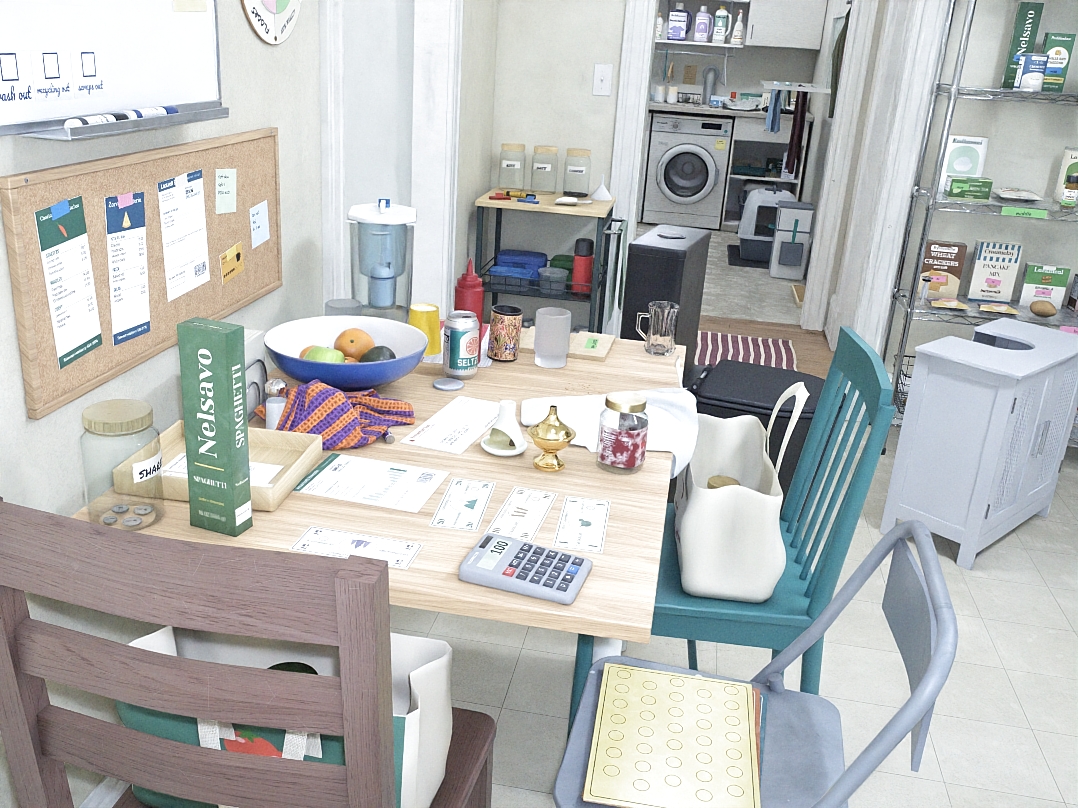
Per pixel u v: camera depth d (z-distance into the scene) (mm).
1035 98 3473
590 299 3650
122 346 1491
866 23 4699
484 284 4058
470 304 1912
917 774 2046
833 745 1416
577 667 1810
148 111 1418
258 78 1852
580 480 1497
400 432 1629
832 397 1972
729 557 1761
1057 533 3138
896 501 3000
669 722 1419
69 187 1323
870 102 4758
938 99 3551
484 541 1261
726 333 5062
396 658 1236
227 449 1230
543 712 2156
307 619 851
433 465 1515
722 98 7844
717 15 7662
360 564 838
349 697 876
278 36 1899
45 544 880
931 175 3640
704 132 7542
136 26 1432
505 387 1864
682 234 2942
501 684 2239
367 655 850
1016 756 2119
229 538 1269
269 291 1973
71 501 1432
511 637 2414
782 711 1481
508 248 4013
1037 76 3205
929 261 3617
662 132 7602
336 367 1643
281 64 1942
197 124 1654
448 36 3090
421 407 1740
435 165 3234
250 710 910
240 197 1811
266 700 904
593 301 3614
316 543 1268
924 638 1231
